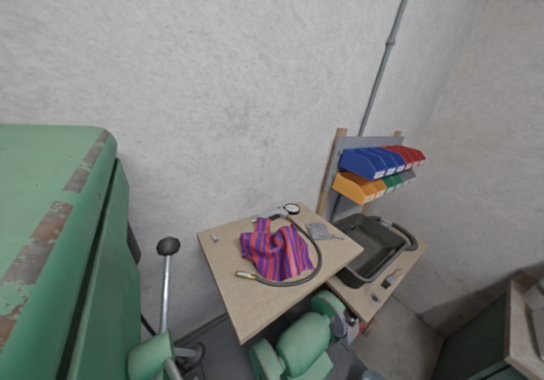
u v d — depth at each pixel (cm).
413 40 74.7
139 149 35.4
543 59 90.7
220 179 49.4
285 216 63.5
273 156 57.3
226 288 38.5
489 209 116.4
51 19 23.4
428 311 158.9
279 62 44.5
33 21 22.8
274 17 39.2
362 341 142.2
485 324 111.4
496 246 117.1
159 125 35.6
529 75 94.8
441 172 132.3
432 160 135.2
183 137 39.1
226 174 49.9
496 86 104.3
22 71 23.9
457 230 131.6
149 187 39.6
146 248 45.6
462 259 132.6
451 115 122.0
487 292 125.1
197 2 30.9
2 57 22.6
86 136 20.6
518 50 96.0
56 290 7.2
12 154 13.9
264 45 40.6
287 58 45.2
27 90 24.8
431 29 79.1
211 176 47.4
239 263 44.8
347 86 63.2
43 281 6.9
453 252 136.1
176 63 32.9
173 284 56.4
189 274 58.5
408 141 126.8
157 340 17.9
